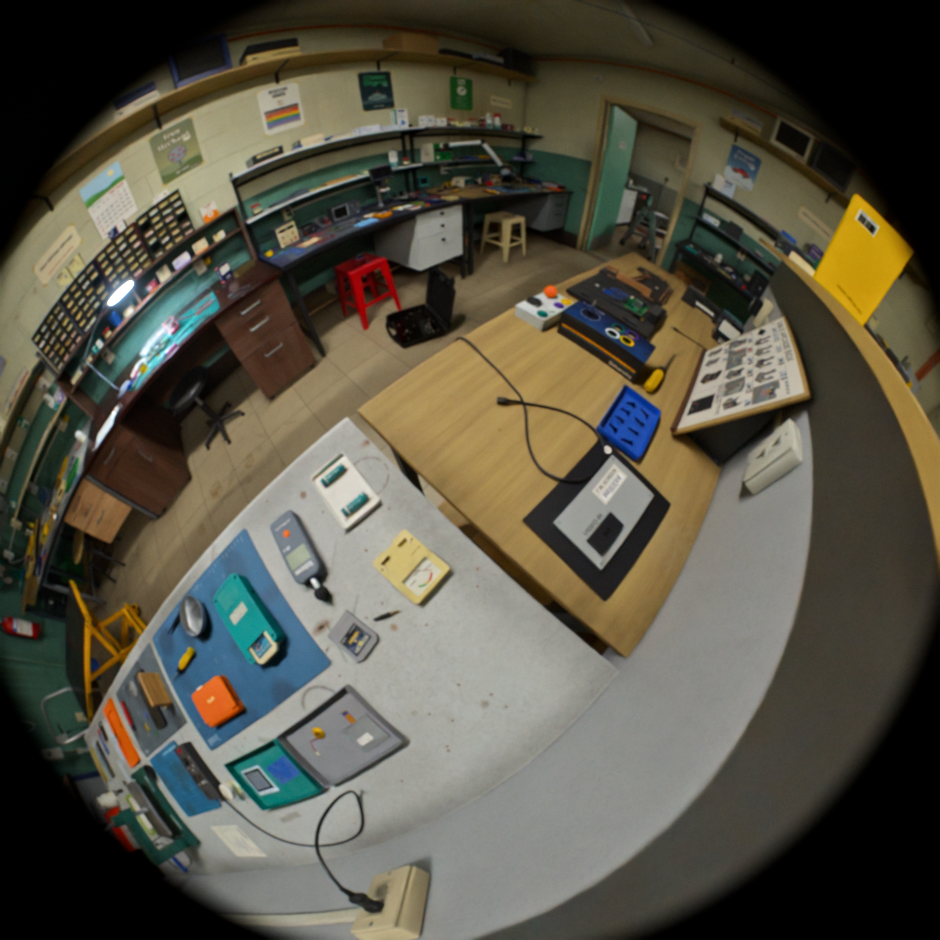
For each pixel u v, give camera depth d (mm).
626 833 60
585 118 1088
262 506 461
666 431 514
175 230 688
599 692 316
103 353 706
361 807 214
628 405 539
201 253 901
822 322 169
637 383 571
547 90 942
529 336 632
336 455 489
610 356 569
